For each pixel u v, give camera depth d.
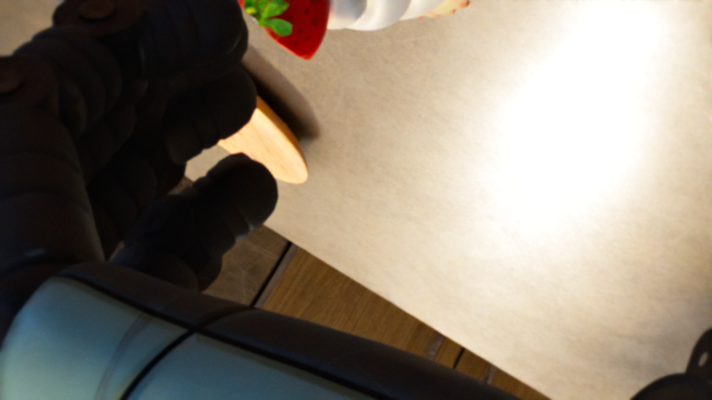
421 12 0.255
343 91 0.408
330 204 0.509
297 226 0.557
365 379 0.086
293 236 0.573
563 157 0.369
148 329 0.093
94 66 0.136
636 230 0.385
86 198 0.118
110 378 0.090
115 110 0.145
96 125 0.156
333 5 0.236
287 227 0.566
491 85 0.353
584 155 0.361
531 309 0.495
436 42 0.348
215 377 0.088
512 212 0.422
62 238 0.107
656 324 0.442
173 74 0.167
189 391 0.088
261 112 0.430
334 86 0.408
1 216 0.108
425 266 0.515
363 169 0.458
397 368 0.088
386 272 0.548
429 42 0.350
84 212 0.114
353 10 0.239
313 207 0.523
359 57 0.381
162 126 0.182
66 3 0.143
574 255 0.427
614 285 0.431
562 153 0.367
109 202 0.172
